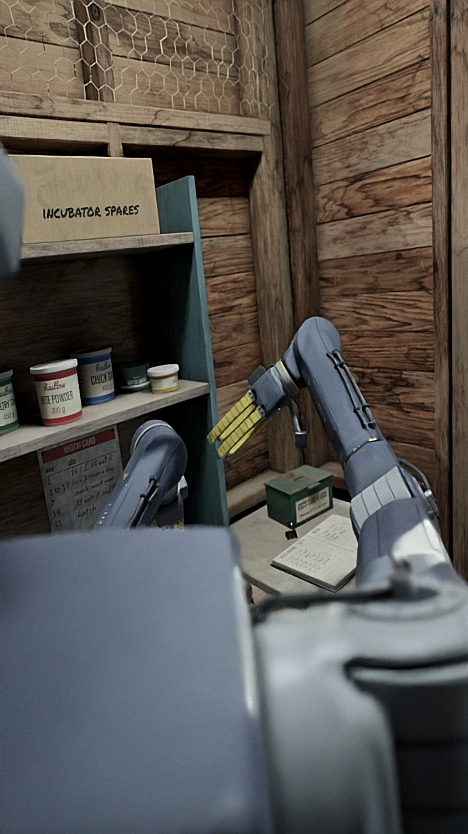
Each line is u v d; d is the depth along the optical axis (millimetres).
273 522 1585
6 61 1159
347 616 266
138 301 1324
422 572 335
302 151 1627
